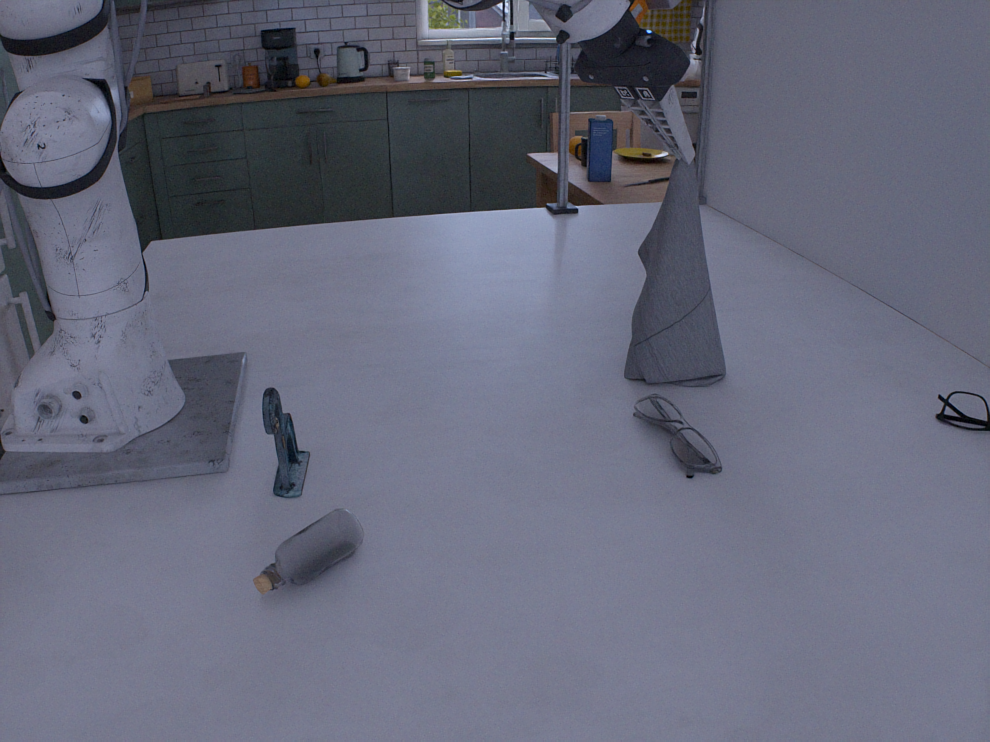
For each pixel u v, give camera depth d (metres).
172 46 3.951
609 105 4.079
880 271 1.148
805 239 1.350
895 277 1.112
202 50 4.003
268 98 3.666
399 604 0.572
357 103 3.795
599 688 0.494
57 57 0.645
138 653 0.517
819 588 0.571
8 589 0.570
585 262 1.326
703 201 1.721
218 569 0.607
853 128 1.158
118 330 0.736
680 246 0.839
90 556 0.616
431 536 0.648
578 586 0.588
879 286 1.155
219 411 0.822
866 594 0.560
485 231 1.515
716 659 0.512
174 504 0.689
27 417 0.749
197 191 3.815
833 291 1.194
